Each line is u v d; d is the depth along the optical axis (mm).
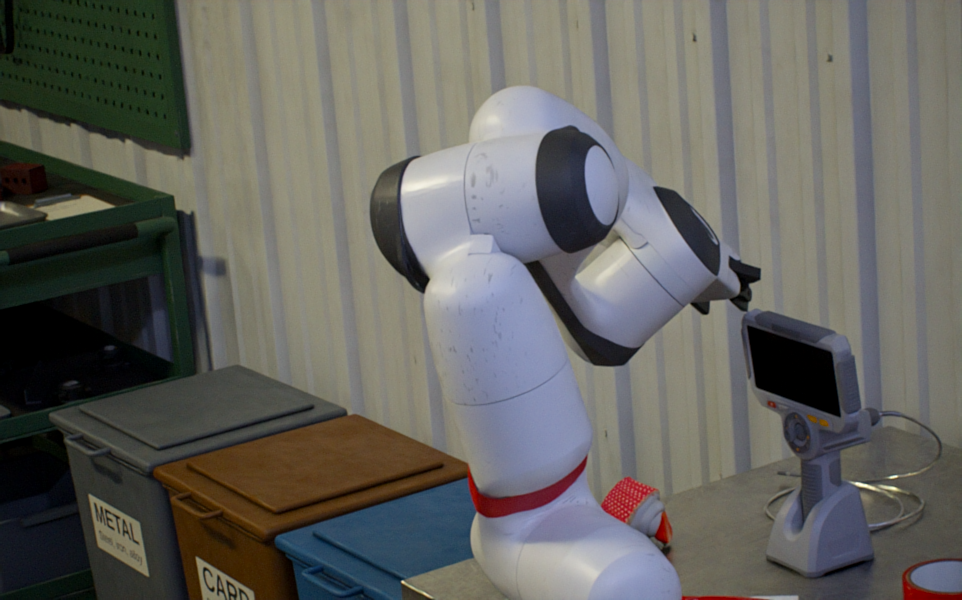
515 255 1975
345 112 3906
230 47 4208
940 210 2748
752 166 3026
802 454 2424
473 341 1920
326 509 3533
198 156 4404
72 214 4449
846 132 2827
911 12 2714
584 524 1997
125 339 4894
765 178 2998
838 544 2427
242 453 3788
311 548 3380
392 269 3870
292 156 4100
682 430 3282
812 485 2431
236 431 3933
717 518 2601
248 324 4394
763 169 2998
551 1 3319
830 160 2895
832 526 2421
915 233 2785
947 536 2495
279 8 4025
